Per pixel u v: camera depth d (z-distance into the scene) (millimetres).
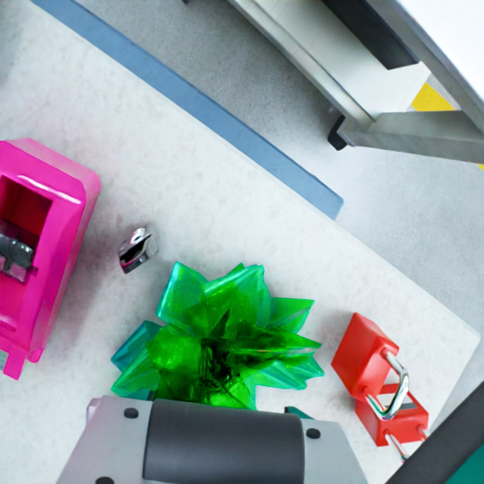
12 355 285
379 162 994
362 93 745
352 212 1003
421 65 750
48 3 702
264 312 319
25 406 344
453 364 384
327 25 723
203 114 759
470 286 1065
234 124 767
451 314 378
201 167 334
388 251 1026
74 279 334
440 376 384
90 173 311
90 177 301
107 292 339
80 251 332
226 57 924
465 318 1076
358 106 761
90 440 181
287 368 324
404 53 651
